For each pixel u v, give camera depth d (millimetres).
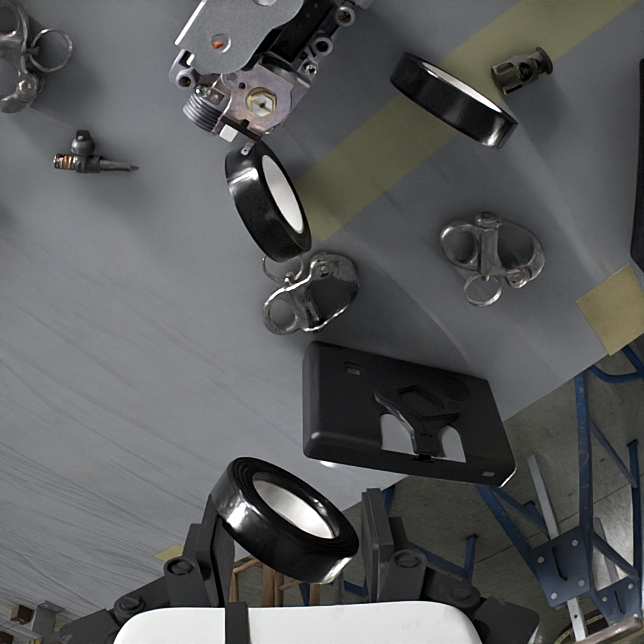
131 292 338
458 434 334
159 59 246
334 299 345
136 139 273
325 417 308
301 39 192
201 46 177
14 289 333
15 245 311
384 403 329
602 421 1587
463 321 357
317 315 339
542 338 368
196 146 278
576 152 279
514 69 240
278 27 179
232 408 406
